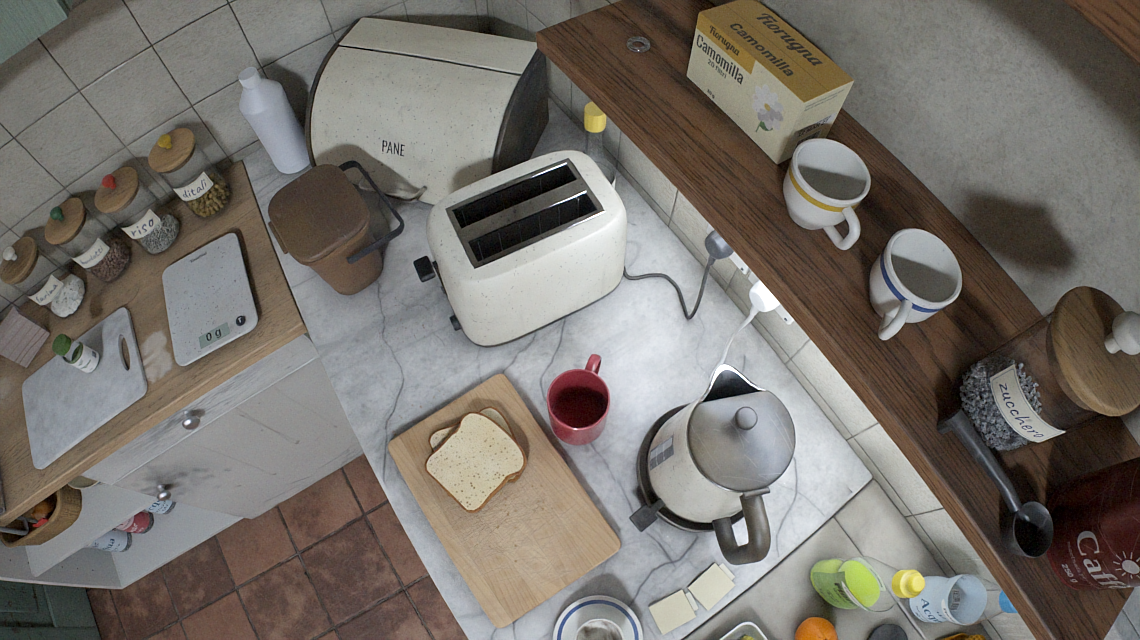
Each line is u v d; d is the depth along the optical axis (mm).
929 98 401
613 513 723
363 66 871
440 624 1396
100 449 741
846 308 395
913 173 457
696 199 449
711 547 700
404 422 779
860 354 378
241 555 1456
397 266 896
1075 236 333
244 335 839
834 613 652
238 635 1344
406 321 851
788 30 431
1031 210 362
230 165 1008
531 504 712
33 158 700
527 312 769
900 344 381
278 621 1374
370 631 1378
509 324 775
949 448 344
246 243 920
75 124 720
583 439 731
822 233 425
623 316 855
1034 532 307
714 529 660
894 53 408
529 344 834
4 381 786
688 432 557
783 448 542
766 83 415
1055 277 365
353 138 887
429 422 761
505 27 1071
